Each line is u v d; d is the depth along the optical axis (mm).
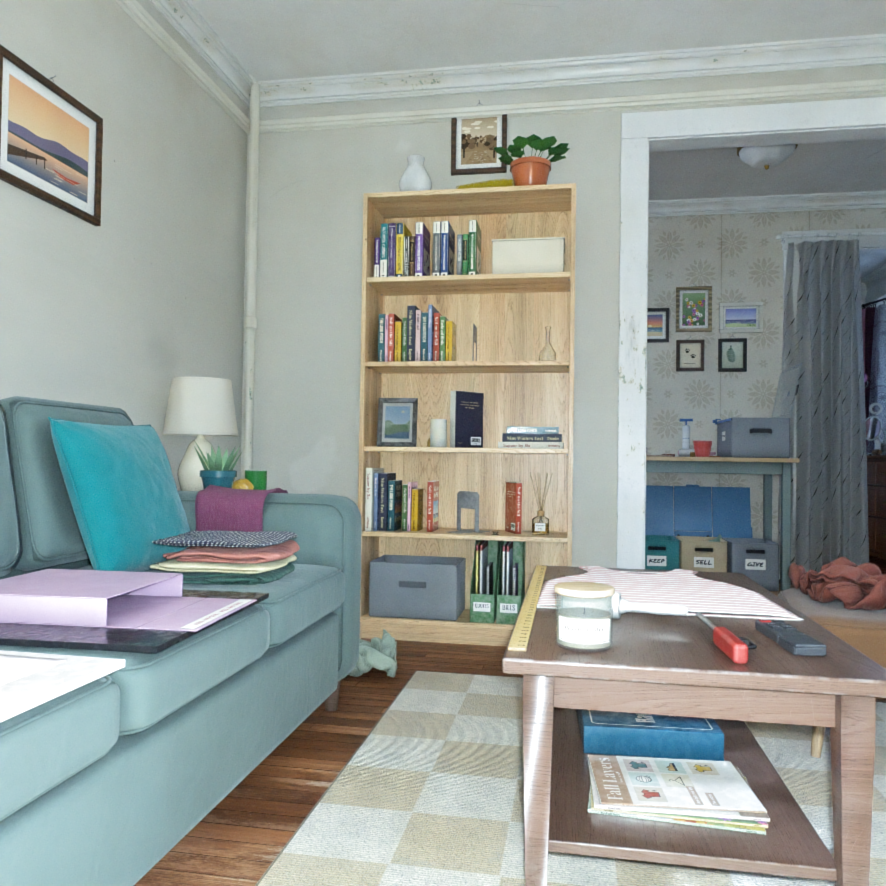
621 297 3134
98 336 2392
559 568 2024
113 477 1738
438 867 1322
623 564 3108
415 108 3324
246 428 3338
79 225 2294
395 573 2995
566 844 1142
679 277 4872
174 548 1894
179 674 1153
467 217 3234
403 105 3333
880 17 2825
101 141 2366
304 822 1477
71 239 2258
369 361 3086
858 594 1882
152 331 2698
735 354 4794
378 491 3051
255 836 1431
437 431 3035
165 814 1167
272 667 1579
